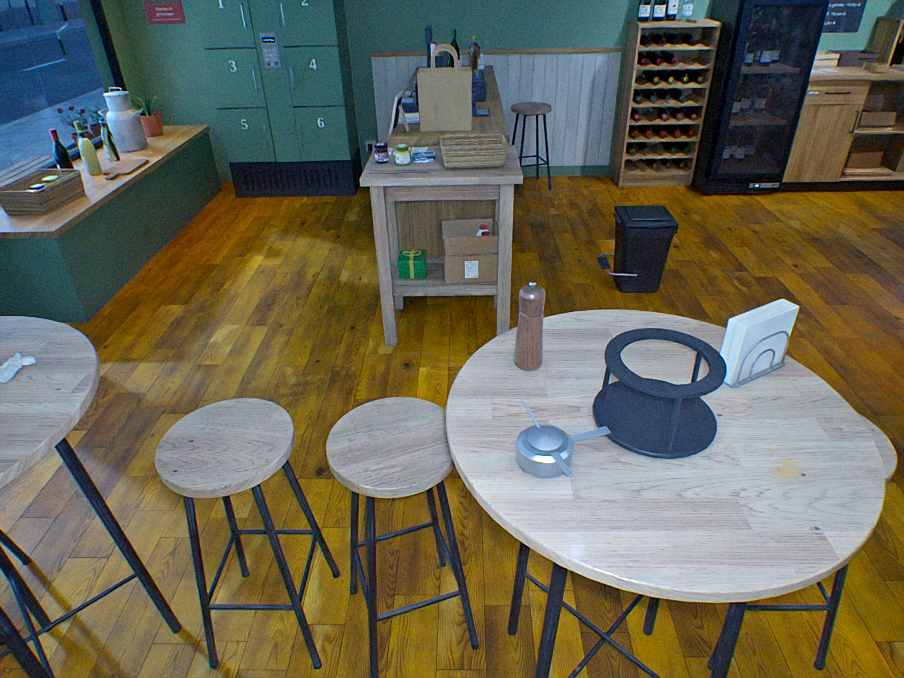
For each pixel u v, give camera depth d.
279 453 1.396
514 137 4.960
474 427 1.037
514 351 1.231
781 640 1.729
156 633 1.791
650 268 3.394
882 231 4.167
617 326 1.303
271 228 4.452
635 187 5.035
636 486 0.915
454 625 1.794
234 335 3.201
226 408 1.540
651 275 3.421
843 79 4.330
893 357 2.897
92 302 3.390
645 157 4.909
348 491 2.253
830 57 4.551
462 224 3.043
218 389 2.803
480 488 0.919
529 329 1.126
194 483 1.322
